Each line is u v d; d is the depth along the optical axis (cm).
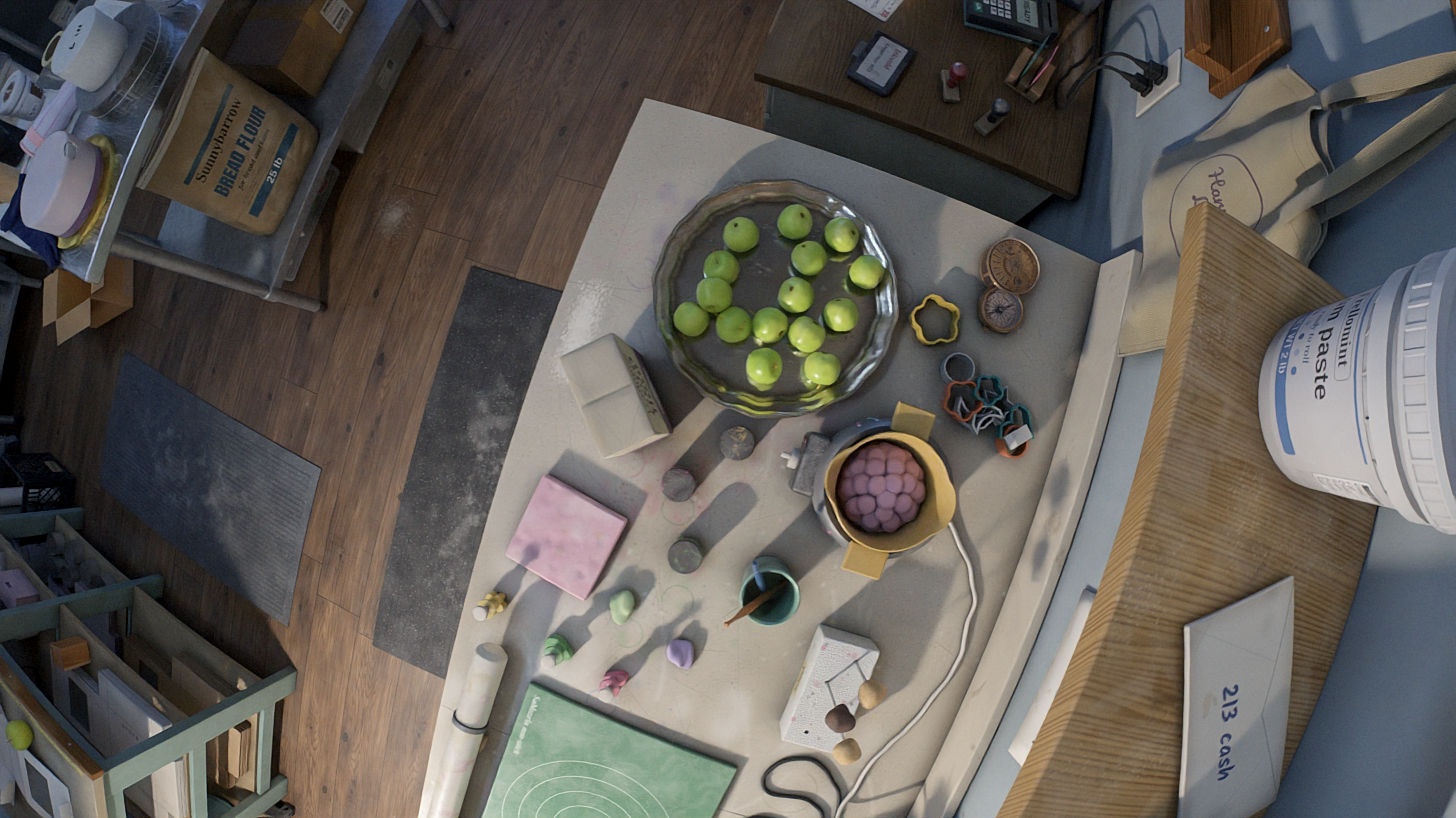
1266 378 25.7
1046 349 74.8
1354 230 32.6
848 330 73.1
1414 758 17.1
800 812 72.5
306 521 160.2
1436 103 20.4
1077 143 88.2
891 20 88.8
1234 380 26.5
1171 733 25.8
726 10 166.8
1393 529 24.7
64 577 139.6
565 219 164.1
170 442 160.7
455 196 164.3
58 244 71.7
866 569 64.1
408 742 158.2
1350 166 28.8
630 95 165.6
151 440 160.6
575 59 166.0
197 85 93.2
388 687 158.9
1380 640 23.0
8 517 120.2
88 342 162.2
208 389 161.8
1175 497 26.3
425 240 163.8
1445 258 14.4
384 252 163.6
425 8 166.8
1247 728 25.0
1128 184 74.9
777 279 73.2
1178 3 65.3
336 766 157.5
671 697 73.0
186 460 160.5
